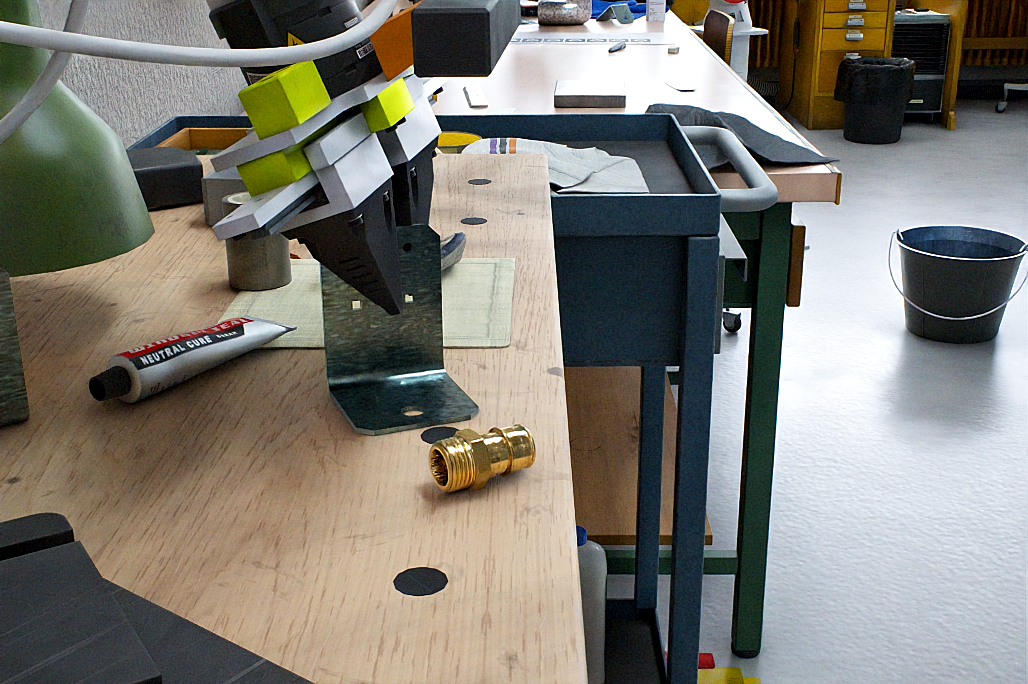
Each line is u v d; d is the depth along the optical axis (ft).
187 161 3.042
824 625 6.627
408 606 1.380
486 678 1.256
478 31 1.568
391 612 1.369
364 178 1.739
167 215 2.976
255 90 1.601
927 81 19.270
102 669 1.016
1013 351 10.364
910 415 9.166
